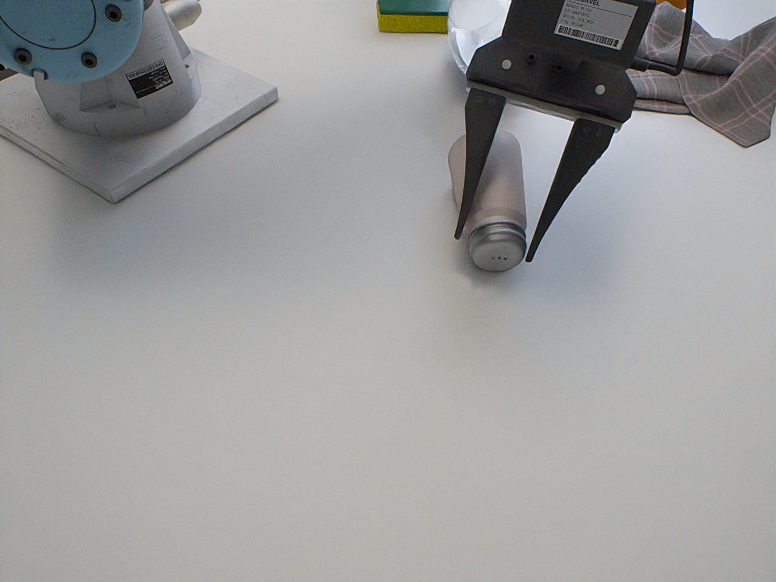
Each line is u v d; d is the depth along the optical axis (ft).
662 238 1.477
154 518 0.980
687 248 1.458
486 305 1.308
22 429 1.069
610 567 0.967
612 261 1.416
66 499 0.993
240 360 1.184
